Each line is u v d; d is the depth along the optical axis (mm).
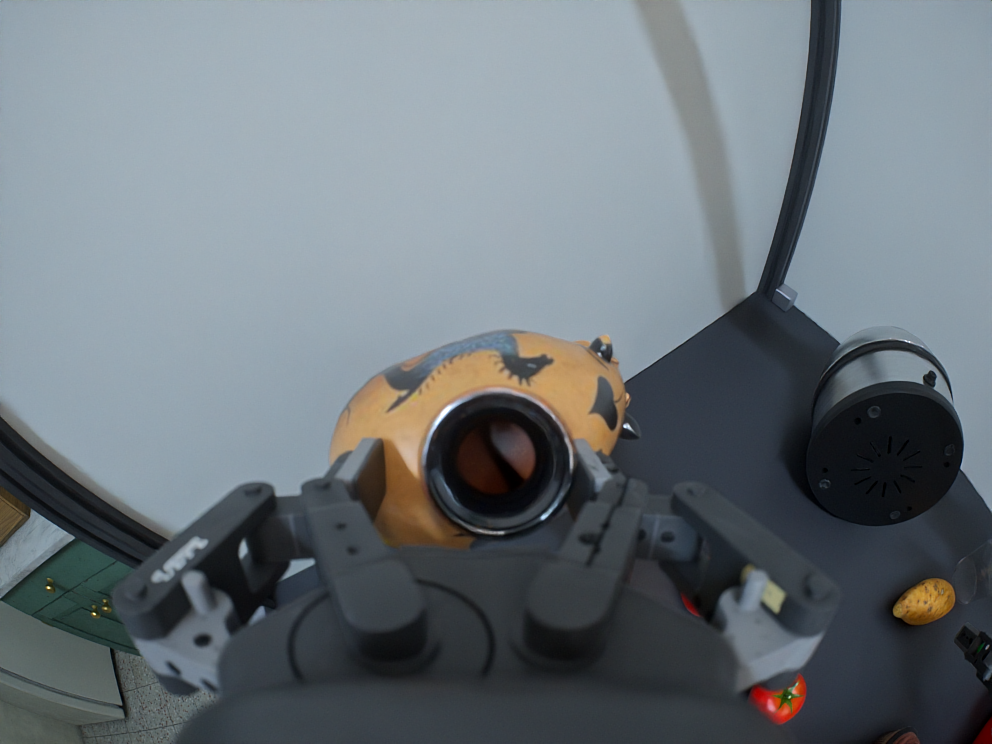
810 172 388
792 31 256
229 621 59
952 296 282
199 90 122
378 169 200
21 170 78
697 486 101
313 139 171
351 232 216
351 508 83
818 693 239
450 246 257
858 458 291
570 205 285
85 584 565
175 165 137
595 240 322
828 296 479
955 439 208
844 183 369
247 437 261
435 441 125
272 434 273
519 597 66
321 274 222
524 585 69
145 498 234
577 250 319
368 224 218
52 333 133
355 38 146
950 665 174
